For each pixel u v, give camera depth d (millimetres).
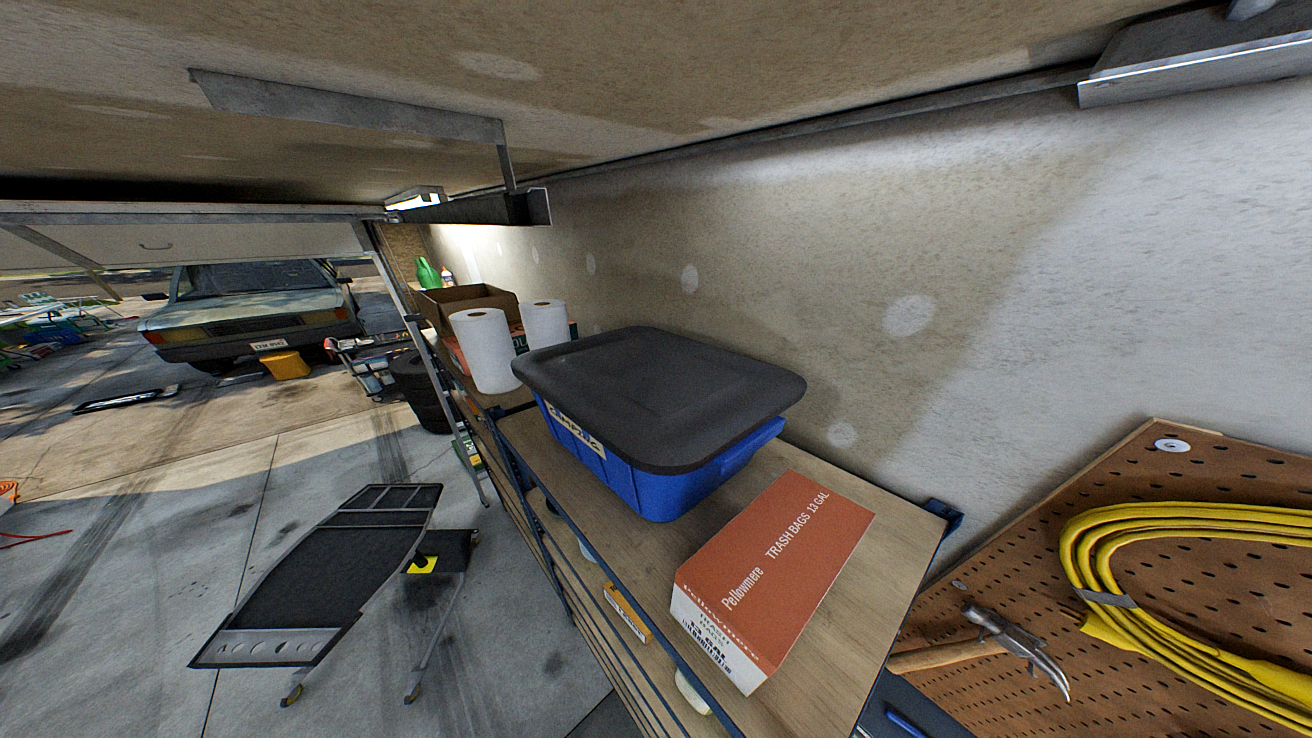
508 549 1985
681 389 482
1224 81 232
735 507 527
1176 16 203
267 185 1170
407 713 1327
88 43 238
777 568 316
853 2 198
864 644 357
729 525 360
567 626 1607
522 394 874
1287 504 280
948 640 578
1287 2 181
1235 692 309
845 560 323
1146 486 335
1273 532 276
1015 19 217
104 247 1881
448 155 655
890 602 396
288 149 591
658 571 432
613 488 544
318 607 1170
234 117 408
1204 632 346
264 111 309
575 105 374
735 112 402
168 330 3539
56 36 229
